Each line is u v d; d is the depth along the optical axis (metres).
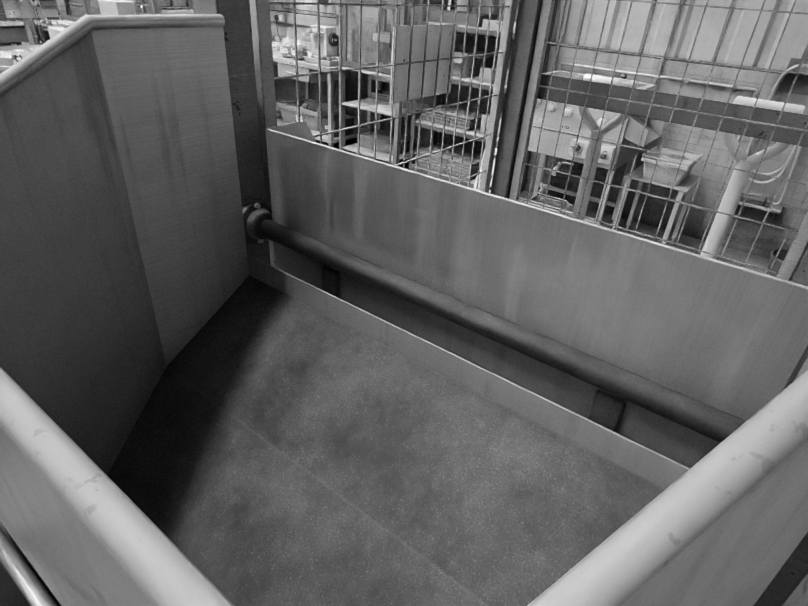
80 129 0.531
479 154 4.807
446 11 4.198
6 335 0.494
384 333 0.664
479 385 0.597
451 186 0.568
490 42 4.469
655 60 3.785
